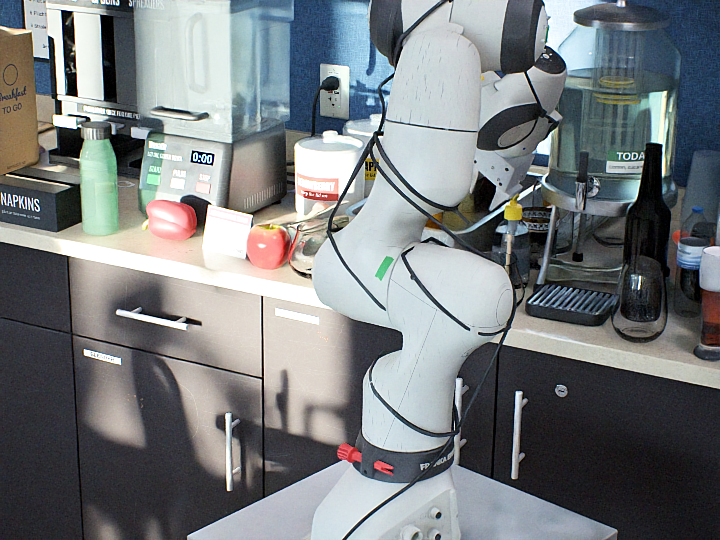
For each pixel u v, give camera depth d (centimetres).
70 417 285.3
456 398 238.2
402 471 178.4
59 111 314.6
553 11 286.8
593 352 225.6
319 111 318.2
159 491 279.9
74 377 282.2
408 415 177.0
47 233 272.9
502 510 194.3
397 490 178.5
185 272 258.5
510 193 235.6
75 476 289.3
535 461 239.0
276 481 265.7
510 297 171.6
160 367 270.8
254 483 268.2
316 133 319.7
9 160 309.0
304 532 188.2
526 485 241.1
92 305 274.3
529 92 215.3
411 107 169.6
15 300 283.2
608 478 233.5
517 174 232.8
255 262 254.2
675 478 228.0
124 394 277.0
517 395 232.6
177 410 271.9
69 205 275.3
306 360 254.7
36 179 287.5
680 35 276.4
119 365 275.4
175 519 280.0
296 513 192.8
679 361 219.7
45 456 291.6
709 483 225.5
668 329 231.8
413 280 171.3
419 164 169.8
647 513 232.1
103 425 281.8
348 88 312.9
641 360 222.2
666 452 227.4
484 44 175.4
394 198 171.5
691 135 281.0
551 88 216.9
